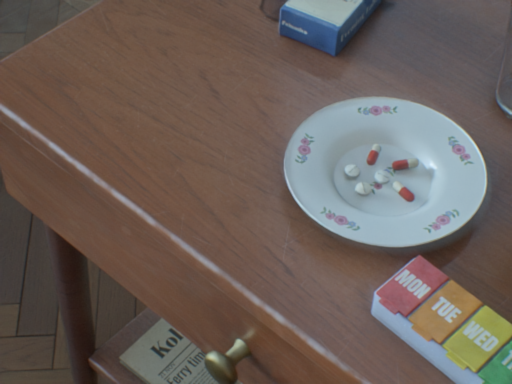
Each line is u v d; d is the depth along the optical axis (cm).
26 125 71.8
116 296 132.9
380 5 82.1
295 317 61.0
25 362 125.8
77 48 77.6
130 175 68.7
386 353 59.4
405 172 68.5
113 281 134.5
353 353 59.4
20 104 73.2
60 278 91.9
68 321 97.5
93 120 72.2
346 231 63.3
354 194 67.0
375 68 76.8
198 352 103.2
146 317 106.7
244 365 69.5
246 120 72.6
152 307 75.4
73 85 74.7
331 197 65.6
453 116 73.3
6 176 81.4
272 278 63.0
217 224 65.9
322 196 65.5
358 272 63.4
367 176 68.2
